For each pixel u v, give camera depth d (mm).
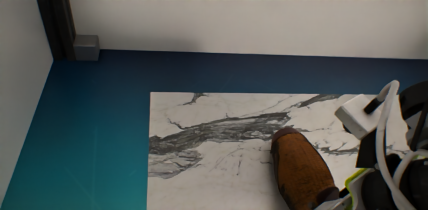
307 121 587
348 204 334
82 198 438
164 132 531
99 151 493
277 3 627
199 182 475
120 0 589
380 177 308
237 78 648
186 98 591
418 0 656
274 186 485
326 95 642
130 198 446
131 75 617
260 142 540
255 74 663
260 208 458
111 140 509
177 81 621
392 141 577
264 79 655
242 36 674
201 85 621
